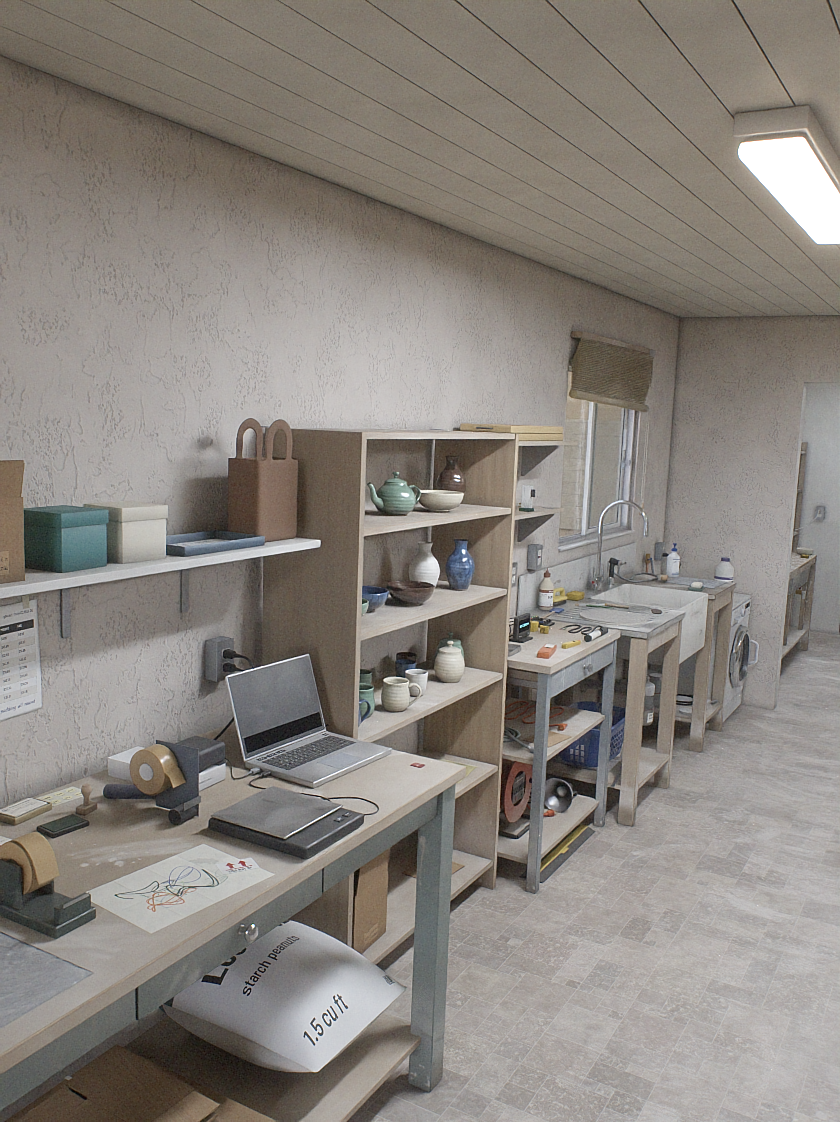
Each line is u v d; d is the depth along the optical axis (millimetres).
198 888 1871
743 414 6327
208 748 2361
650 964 3339
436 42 1876
